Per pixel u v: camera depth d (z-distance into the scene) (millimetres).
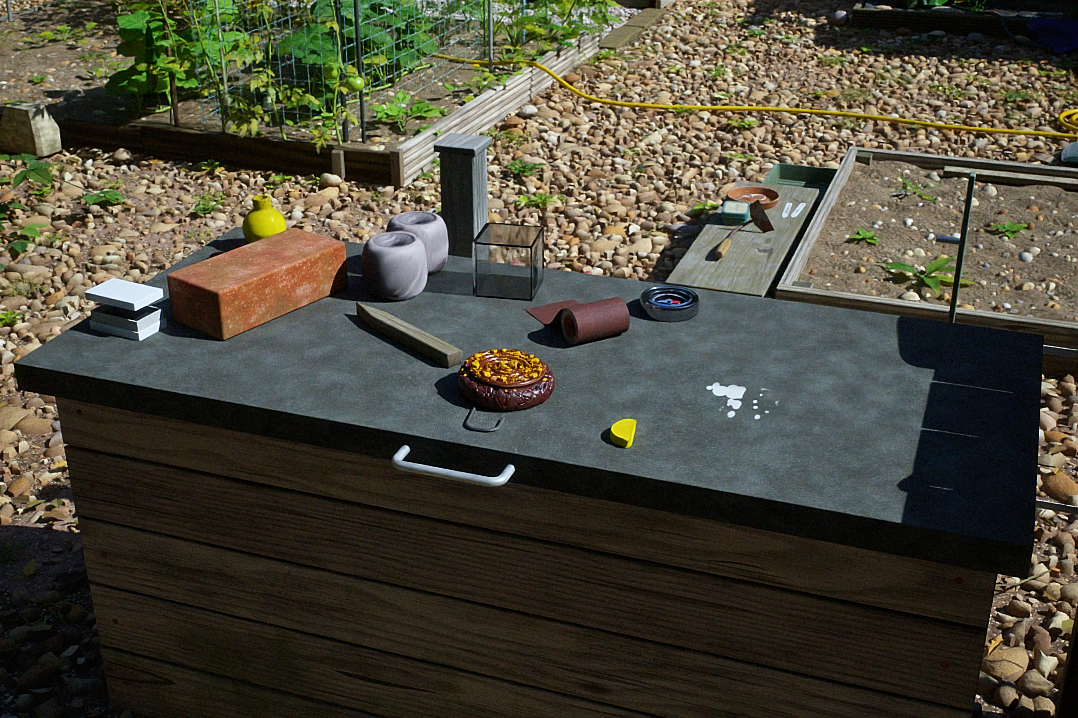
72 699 1956
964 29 5907
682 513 1341
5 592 2169
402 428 1428
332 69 3955
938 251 3337
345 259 1756
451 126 4310
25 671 2013
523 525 1461
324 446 1464
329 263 1734
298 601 1628
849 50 5612
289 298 1693
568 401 1484
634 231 3678
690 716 1493
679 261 3482
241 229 1980
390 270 1708
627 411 1463
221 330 1619
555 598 1488
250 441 1546
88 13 5940
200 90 4298
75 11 6002
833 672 1402
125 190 4006
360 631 1613
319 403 1480
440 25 5751
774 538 1358
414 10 4860
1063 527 2363
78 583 2189
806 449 1387
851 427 1430
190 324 1655
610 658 1498
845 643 1382
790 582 1374
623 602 1458
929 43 5769
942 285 3136
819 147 4387
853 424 1436
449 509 1487
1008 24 5833
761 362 1574
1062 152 4268
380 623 1596
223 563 1644
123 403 1540
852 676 1396
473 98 4565
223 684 1736
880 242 3360
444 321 1680
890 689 1386
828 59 5459
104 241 3617
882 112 4816
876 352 1598
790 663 1416
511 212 3869
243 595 1656
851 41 5794
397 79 4834
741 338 1634
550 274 1821
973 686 1350
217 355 1591
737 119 4697
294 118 4428
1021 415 1455
